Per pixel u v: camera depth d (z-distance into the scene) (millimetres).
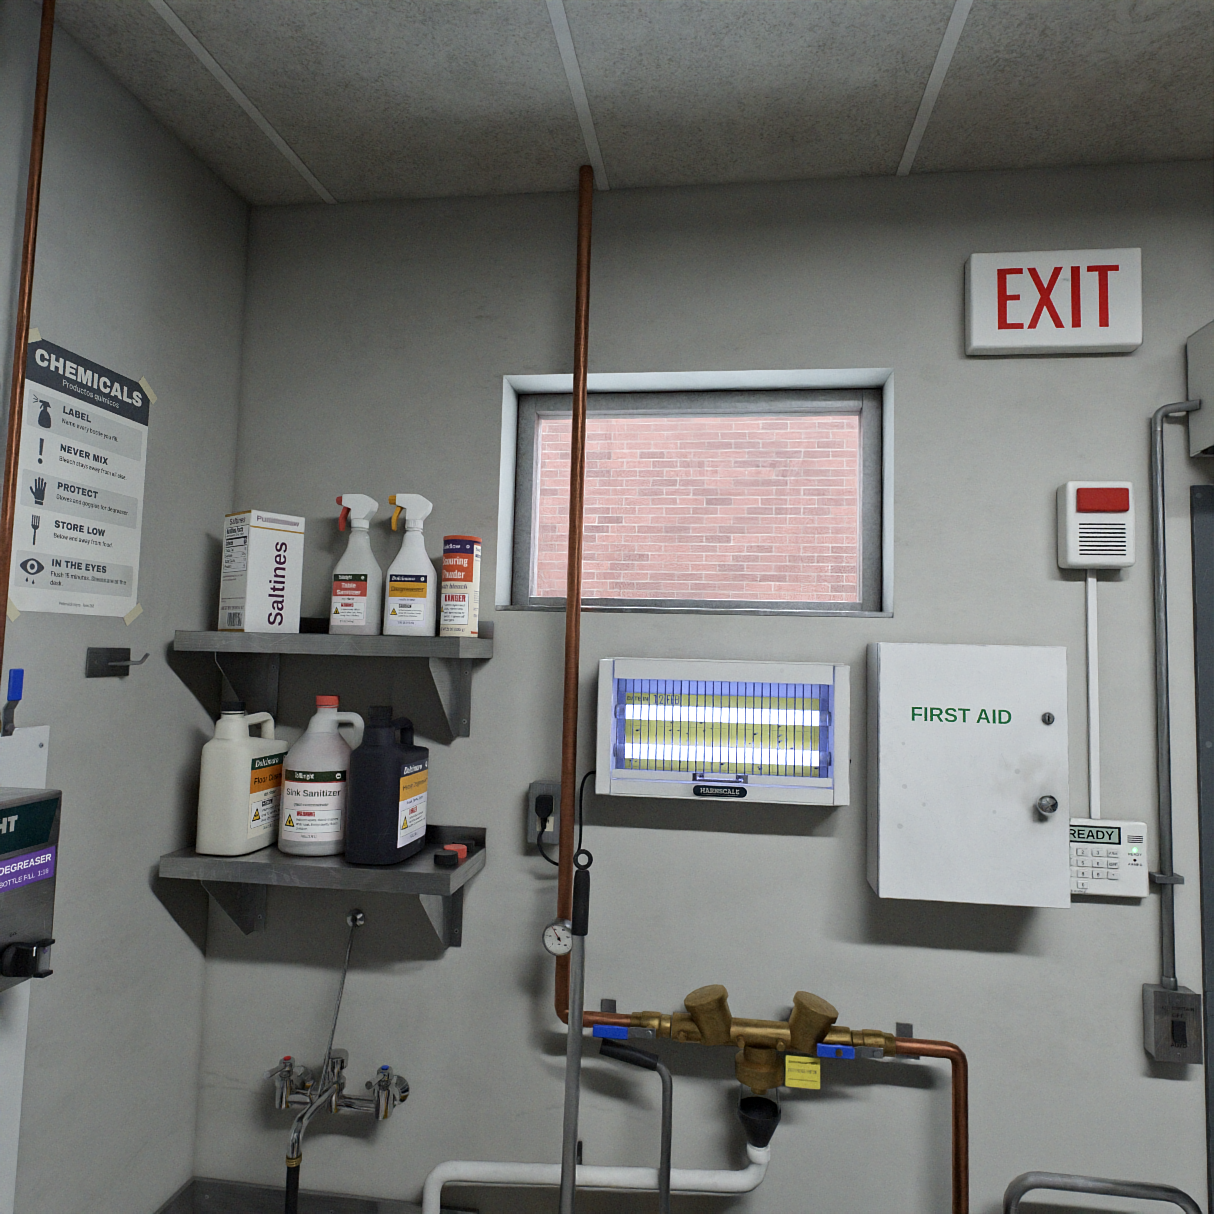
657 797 1654
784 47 1342
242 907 1695
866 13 1267
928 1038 1555
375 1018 1694
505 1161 1639
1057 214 1639
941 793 1460
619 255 1751
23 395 1220
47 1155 1348
